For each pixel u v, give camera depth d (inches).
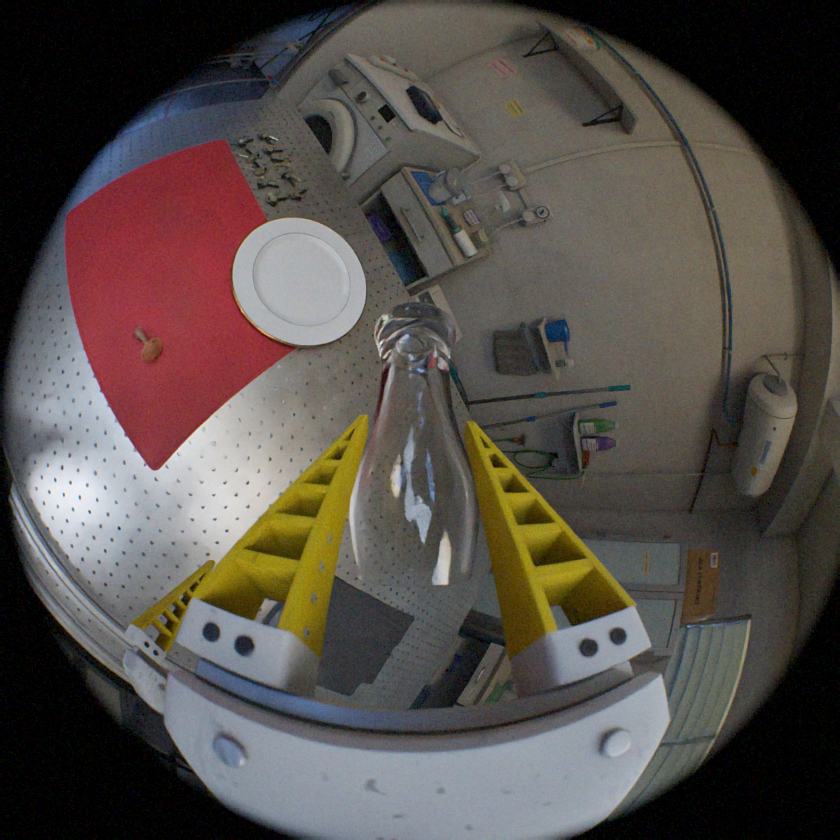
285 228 13.33
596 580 2.07
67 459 3.77
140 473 7.91
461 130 26.63
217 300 11.20
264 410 14.02
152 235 6.50
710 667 17.77
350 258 17.70
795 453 18.05
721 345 29.37
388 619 19.41
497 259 46.45
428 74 17.79
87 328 4.45
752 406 24.18
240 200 10.69
